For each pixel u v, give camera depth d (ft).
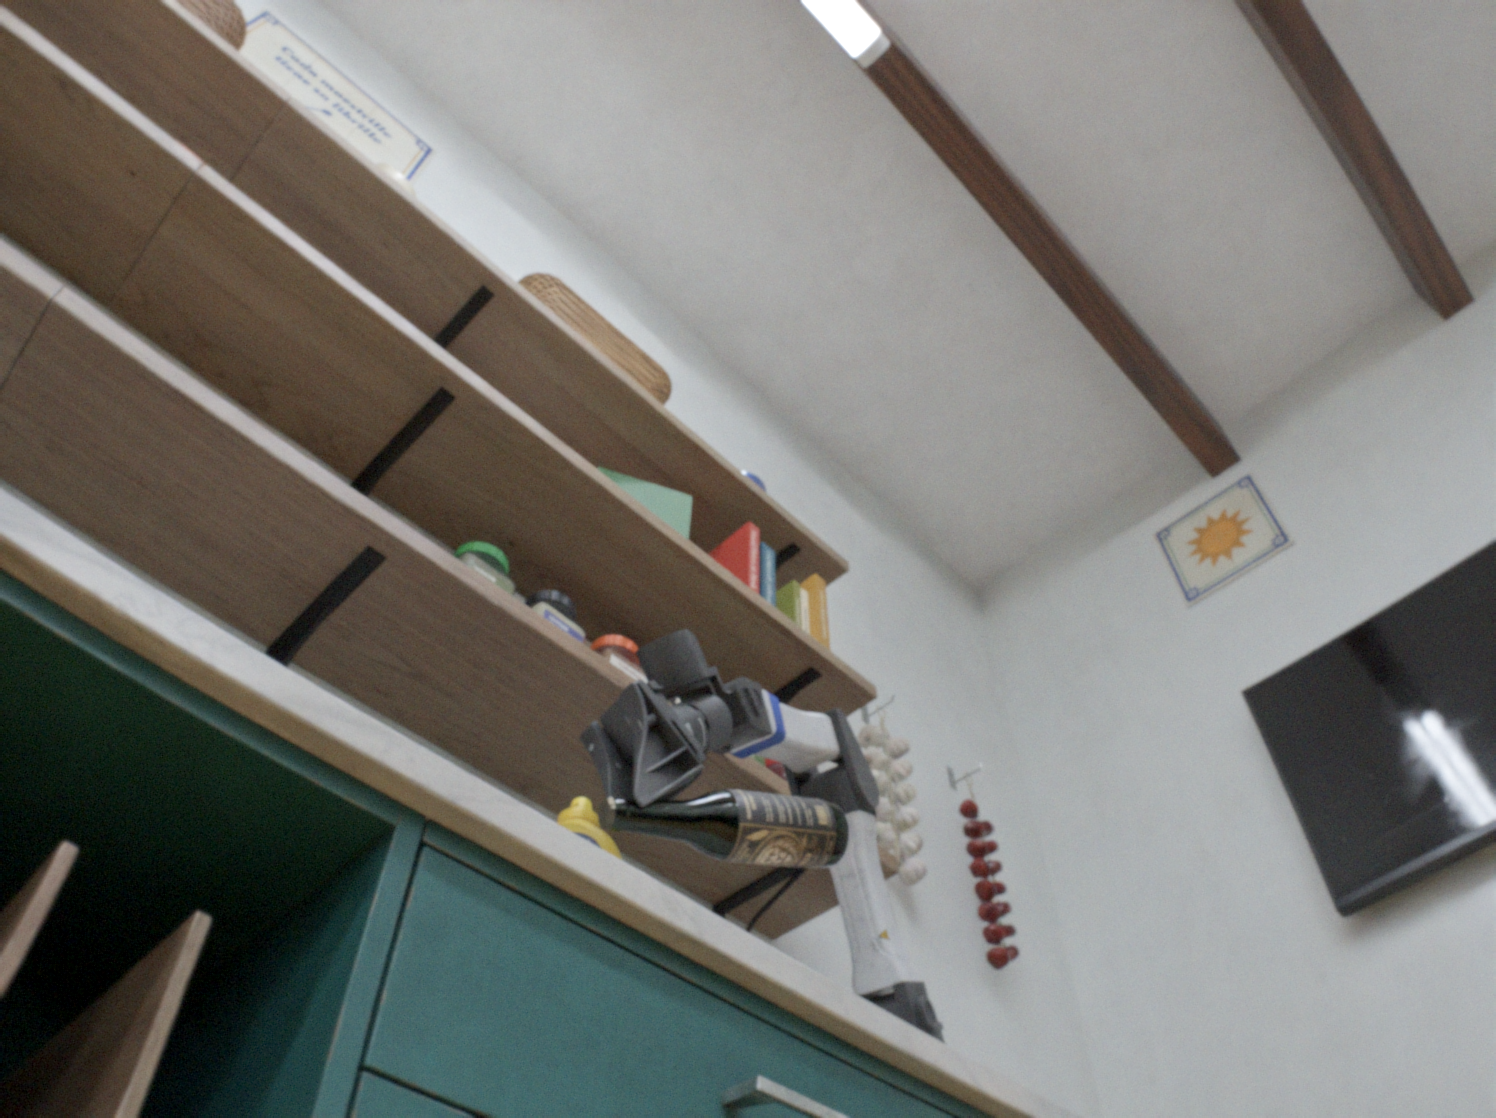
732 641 5.575
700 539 6.642
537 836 2.395
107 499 3.632
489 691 4.222
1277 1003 6.366
